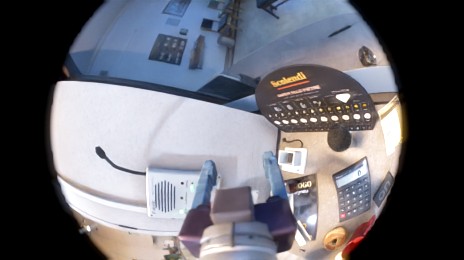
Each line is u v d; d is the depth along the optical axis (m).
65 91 0.173
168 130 0.348
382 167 0.171
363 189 0.209
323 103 0.279
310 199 0.366
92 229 1.357
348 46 0.279
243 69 0.818
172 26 2.669
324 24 0.350
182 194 0.322
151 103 0.328
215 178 0.243
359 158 0.258
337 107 0.259
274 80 0.299
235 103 0.570
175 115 0.358
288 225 0.090
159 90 0.567
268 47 0.646
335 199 0.294
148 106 0.324
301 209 0.382
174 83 2.747
